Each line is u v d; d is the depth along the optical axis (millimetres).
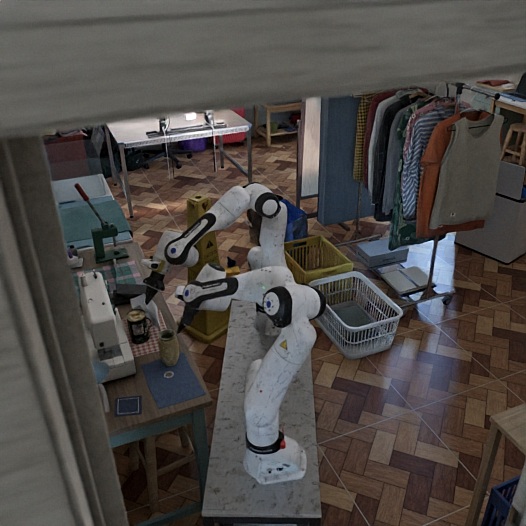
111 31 365
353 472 2651
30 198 562
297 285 1728
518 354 3381
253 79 419
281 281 1721
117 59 375
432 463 2690
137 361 2231
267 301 1639
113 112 390
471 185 3146
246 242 4681
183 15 383
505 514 2106
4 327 431
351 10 424
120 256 2949
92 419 722
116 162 6065
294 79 432
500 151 3117
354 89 467
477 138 3001
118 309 2548
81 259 2934
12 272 423
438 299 3906
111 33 366
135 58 379
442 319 3701
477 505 2187
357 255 4188
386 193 3503
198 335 3529
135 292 2585
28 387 464
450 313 3759
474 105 6403
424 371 3261
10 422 473
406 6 441
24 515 526
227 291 1808
